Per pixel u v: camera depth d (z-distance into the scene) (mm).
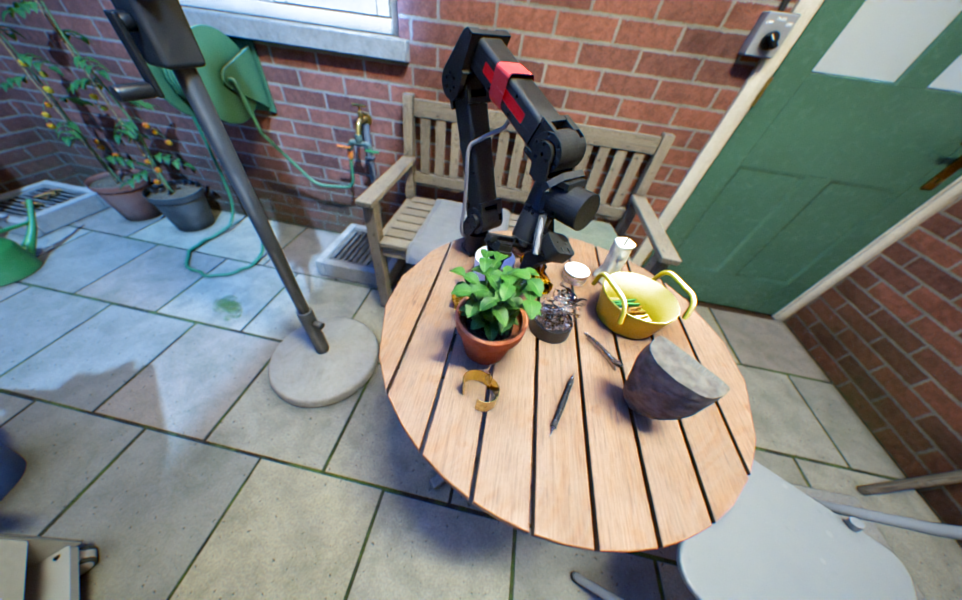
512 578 836
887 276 1328
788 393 1379
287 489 932
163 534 830
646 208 1245
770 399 1346
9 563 596
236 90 1260
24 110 1753
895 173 1166
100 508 857
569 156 430
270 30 1195
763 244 1467
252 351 1269
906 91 1003
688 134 1207
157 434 1007
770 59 1000
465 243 717
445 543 875
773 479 666
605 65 1105
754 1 929
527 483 384
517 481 384
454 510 935
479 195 612
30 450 941
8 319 1267
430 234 1278
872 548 590
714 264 1604
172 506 875
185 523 851
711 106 1130
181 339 1277
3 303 1321
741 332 1644
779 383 1416
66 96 1491
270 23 1178
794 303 1661
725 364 559
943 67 950
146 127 1491
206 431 1029
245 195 696
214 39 1151
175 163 1589
